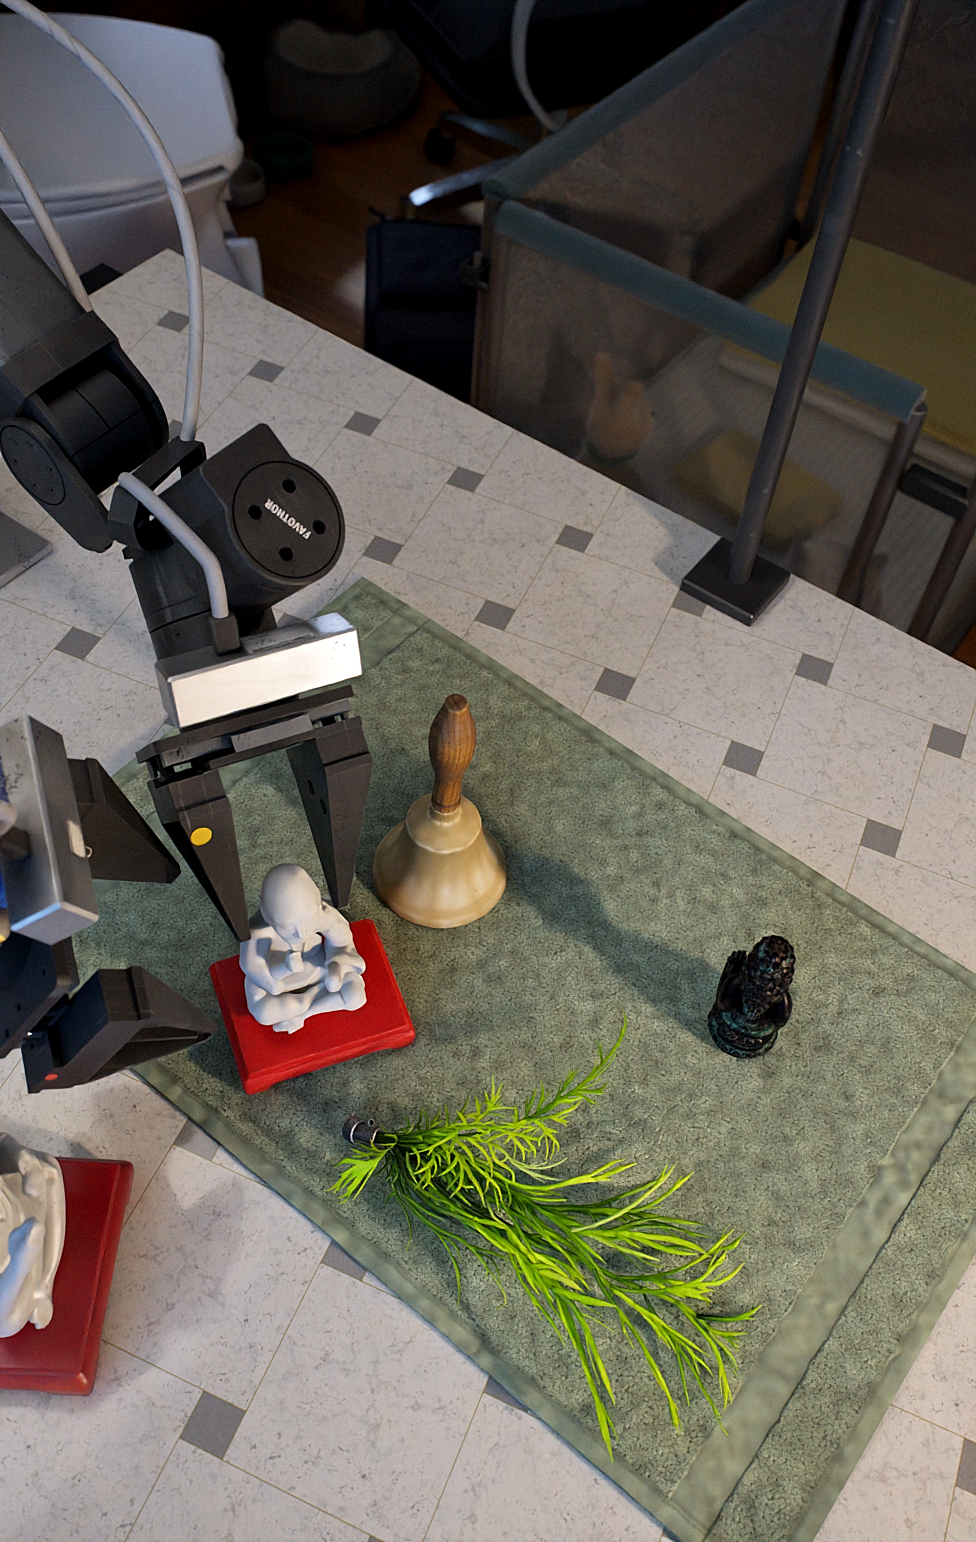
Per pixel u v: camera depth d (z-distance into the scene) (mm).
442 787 795
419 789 909
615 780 924
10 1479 653
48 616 986
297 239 2789
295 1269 721
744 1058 800
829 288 844
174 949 825
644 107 1803
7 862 556
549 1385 690
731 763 945
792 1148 775
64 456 663
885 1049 816
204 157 1907
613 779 925
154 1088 775
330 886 755
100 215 1878
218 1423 674
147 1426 671
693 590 1034
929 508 2095
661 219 2058
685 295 1518
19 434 667
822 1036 818
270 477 637
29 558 1007
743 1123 782
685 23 2418
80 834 575
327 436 1125
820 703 984
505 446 1132
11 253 668
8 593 997
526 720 951
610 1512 661
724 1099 790
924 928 874
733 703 978
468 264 1687
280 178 2909
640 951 846
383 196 2906
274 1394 683
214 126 1957
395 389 1167
